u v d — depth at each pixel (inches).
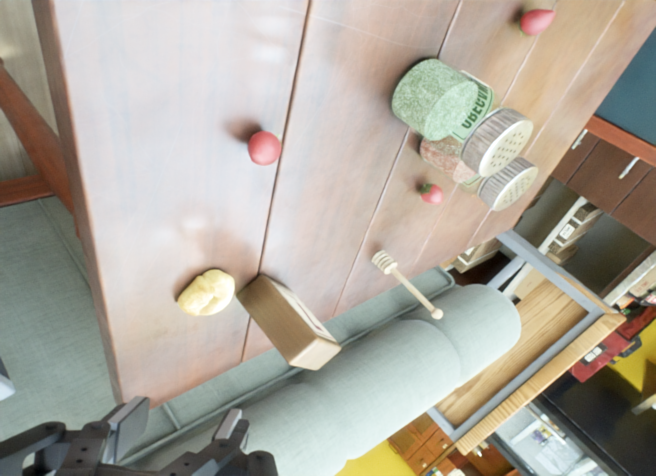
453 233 29.17
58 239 34.23
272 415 26.03
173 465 8.07
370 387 28.18
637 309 103.30
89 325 30.18
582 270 117.40
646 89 34.09
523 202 33.20
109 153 11.21
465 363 32.15
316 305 24.54
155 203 13.16
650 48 32.98
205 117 12.12
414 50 15.09
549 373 46.59
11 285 30.97
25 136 27.82
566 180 89.48
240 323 21.01
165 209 13.54
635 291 86.85
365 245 22.99
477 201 27.77
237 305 19.75
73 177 11.85
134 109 10.80
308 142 15.18
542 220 120.83
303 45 12.40
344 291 25.43
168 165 12.50
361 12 12.73
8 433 25.03
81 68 9.49
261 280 18.84
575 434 104.88
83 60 9.41
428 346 31.00
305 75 13.12
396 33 14.07
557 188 115.14
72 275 32.44
